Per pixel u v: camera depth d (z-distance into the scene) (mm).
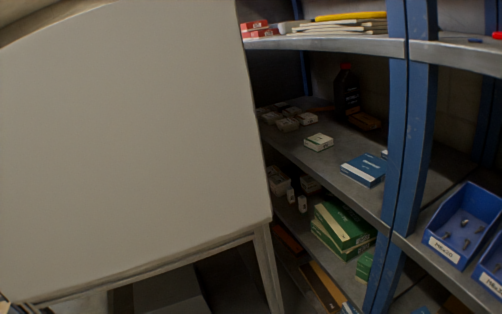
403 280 737
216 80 527
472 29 486
